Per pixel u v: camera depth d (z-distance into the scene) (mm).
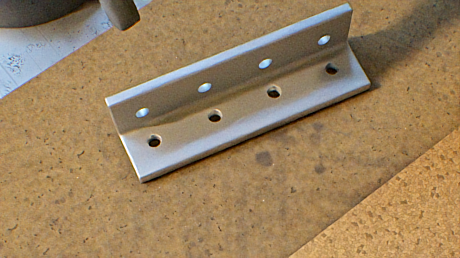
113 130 465
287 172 459
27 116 467
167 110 456
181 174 457
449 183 455
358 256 439
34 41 655
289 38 444
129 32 487
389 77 481
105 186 454
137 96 428
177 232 446
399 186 453
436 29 493
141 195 452
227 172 458
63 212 448
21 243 441
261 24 491
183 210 450
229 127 459
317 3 497
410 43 489
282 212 451
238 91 467
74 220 447
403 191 453
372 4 498
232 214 450
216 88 459
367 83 471
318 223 450
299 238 447
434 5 498
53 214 447
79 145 461
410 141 468
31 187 452
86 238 443
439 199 452
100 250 441
